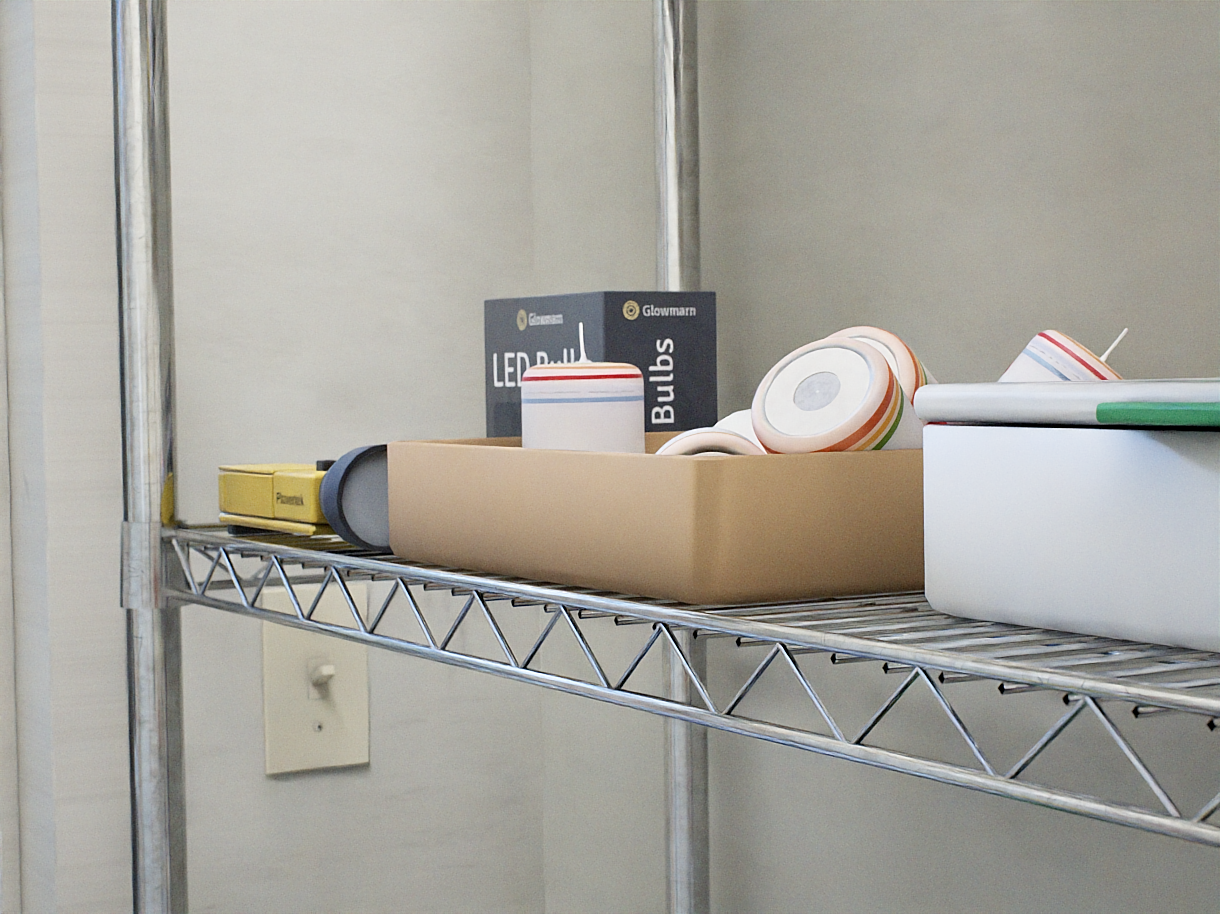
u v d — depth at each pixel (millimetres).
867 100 1174
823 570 775
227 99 1388
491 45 1475
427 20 1452
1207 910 984
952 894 1136
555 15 1458
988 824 1110
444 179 1461
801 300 1232
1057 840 1067
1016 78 1073
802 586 771
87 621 1342
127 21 1110
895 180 1156
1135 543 640
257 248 1400
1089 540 656
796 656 1248
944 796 1139
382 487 1008
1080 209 1038
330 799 1434
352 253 1431
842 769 1214
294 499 1046
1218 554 612
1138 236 1006
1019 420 684
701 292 1109
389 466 966
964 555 706
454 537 914
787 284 1243
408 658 1458
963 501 705
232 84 1389
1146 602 637
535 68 1484
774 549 764
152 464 1119
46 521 1329
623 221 1393
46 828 1349
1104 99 1022
